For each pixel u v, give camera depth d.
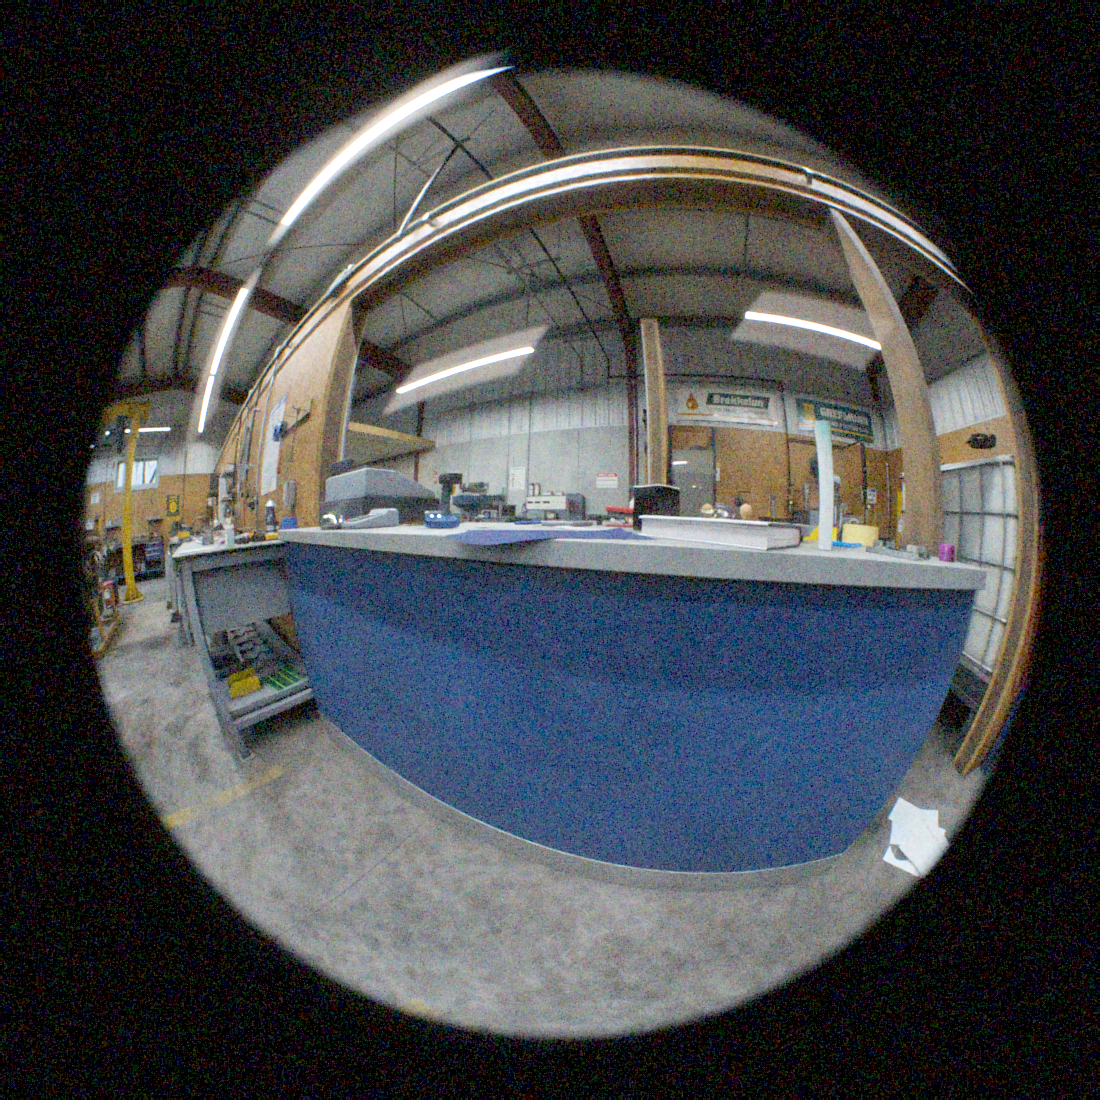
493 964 0.189
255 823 0.305
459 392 5.572
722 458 4.055
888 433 2.686
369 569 0.605
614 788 0.449
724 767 0.374
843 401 3.083
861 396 2.892
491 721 0.525
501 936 0.291
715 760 0.379
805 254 1.550
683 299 3.364
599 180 0.431
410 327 4.193
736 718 0.364
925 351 1.099
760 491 3.898
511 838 0.577
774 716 0.341
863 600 0.280
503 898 0.427
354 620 0.661
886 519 3.005
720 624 0.366
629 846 0.455
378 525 0.747
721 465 4.075
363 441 4.717
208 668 0.508
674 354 4.071
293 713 0.994
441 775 0.627
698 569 0.343
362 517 0.710
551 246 2.598
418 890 0.389
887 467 2.800
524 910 0.391
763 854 0.339
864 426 2.957
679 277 2.919
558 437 4.931
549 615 0.452
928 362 1.135
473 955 0.209
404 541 0.508
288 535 0.753
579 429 4.789
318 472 1.001
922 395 0.259
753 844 0.351
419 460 6.092
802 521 3.320
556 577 0.441
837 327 1.622
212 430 3.492
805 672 0.321
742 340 3.608
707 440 4.101
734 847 0.367
